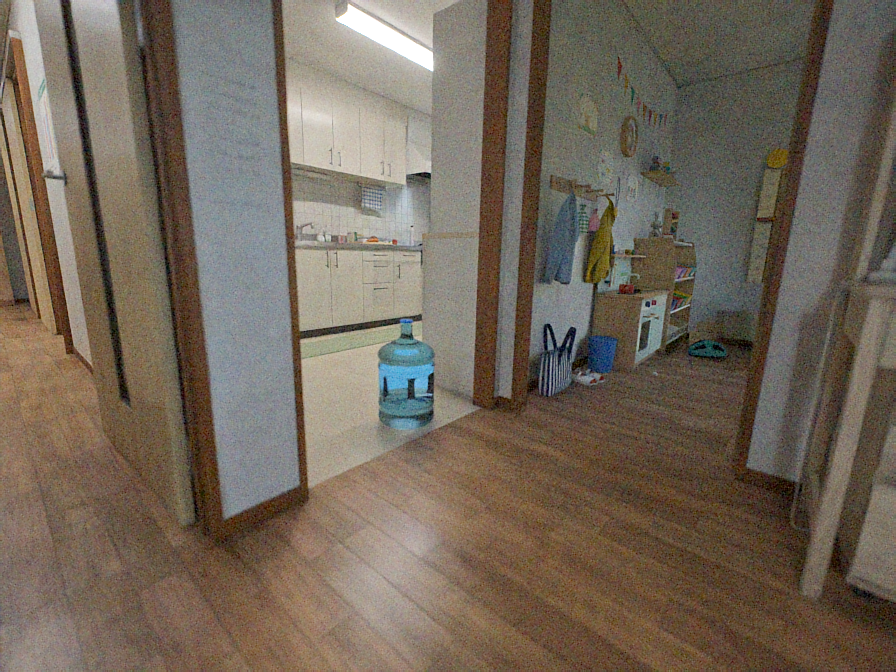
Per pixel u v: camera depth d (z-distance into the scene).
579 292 2.718
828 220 1.204
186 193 0.909
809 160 1.214
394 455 1.577
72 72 1.193
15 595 0.910
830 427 1.212
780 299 1.303
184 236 0.918
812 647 0.826
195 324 0.962
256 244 1.051
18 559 1.014
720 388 2.490
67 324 2.939
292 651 0.796
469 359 2.221
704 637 0.843
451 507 1.260
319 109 3.652
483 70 1.916
